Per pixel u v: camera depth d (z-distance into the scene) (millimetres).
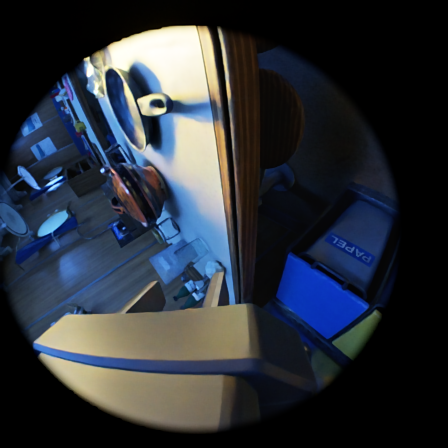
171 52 212
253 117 228
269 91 418
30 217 2101
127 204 508
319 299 534
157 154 470
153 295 126
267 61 723
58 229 1486
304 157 881
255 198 327
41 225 1762
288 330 56
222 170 282
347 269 511
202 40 166
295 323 738
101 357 50
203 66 190
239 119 216
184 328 56
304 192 1000
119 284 1094
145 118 340
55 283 1202
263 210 1300
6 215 1387
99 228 1563
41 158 3090
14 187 2987
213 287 103
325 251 573
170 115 311
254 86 203
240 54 170
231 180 285
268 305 821
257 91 210
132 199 475
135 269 1155
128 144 651
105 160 1636
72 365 50
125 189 482
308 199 1003
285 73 700
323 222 690
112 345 54
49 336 64
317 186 911
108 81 373
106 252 1323
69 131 3143
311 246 608
